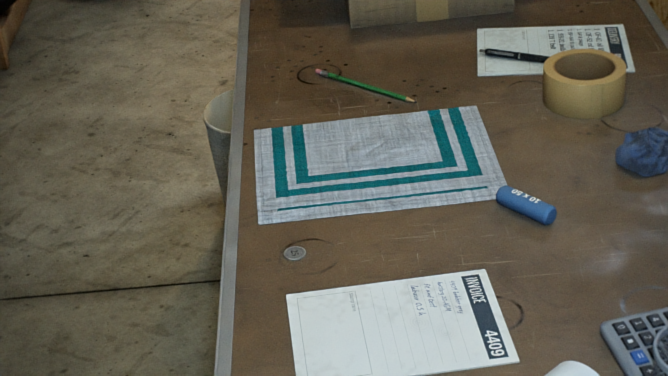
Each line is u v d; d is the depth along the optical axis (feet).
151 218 10.106
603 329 3.627
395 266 4.054
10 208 10.431
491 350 3.630
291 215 4.368
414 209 4.346
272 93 5.229
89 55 13.040
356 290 3.944
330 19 5.859
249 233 4.299
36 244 9.908
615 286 3.862
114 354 8.591
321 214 4.357
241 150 4.812
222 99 9.674
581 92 4.749
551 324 3.724
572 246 4.070
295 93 5.211
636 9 5.669
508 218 4.247
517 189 4.405
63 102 12.113
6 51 12.900
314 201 4.430
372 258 4.105
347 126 4.904
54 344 8.746
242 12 6.011
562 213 4.246
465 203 4.352
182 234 9.858
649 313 3.656
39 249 9.840
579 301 3.811
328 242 4.210
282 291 3.985
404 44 5.546
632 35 5.432
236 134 4.930
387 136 4.806
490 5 5.728
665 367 3.049
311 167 4.646
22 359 8.627
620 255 4.004
